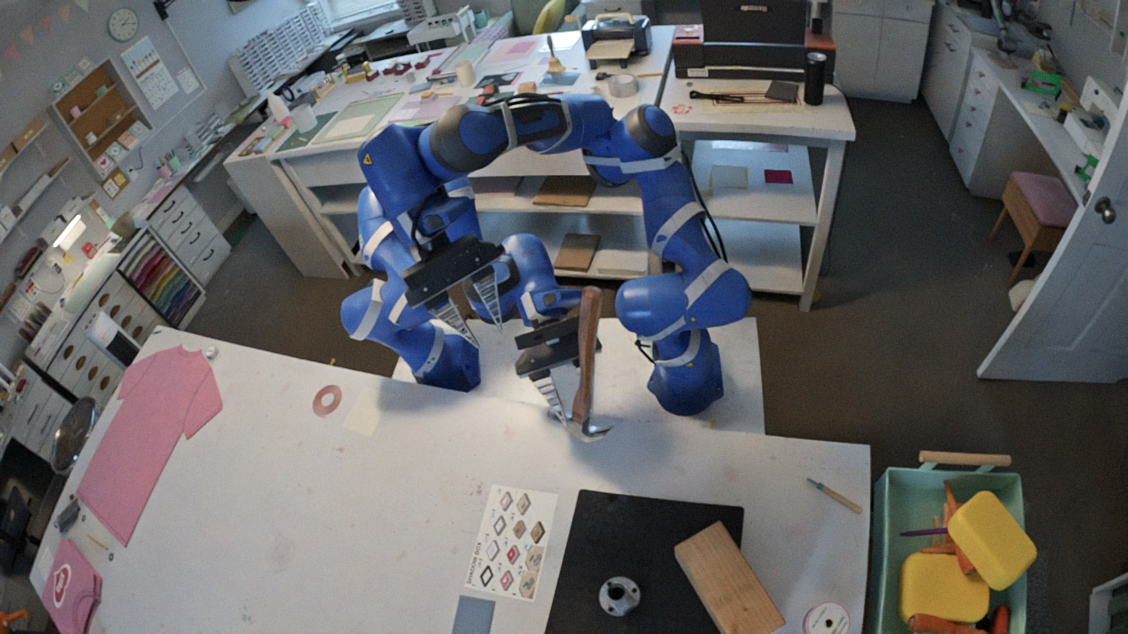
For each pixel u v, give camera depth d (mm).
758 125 1393
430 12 3652
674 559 810
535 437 1029
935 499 828
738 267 2084
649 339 947
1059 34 1573
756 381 1151
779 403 1783
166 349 1507
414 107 1938
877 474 1513
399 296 1029
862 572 711
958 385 1617
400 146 689
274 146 2143
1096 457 1215
